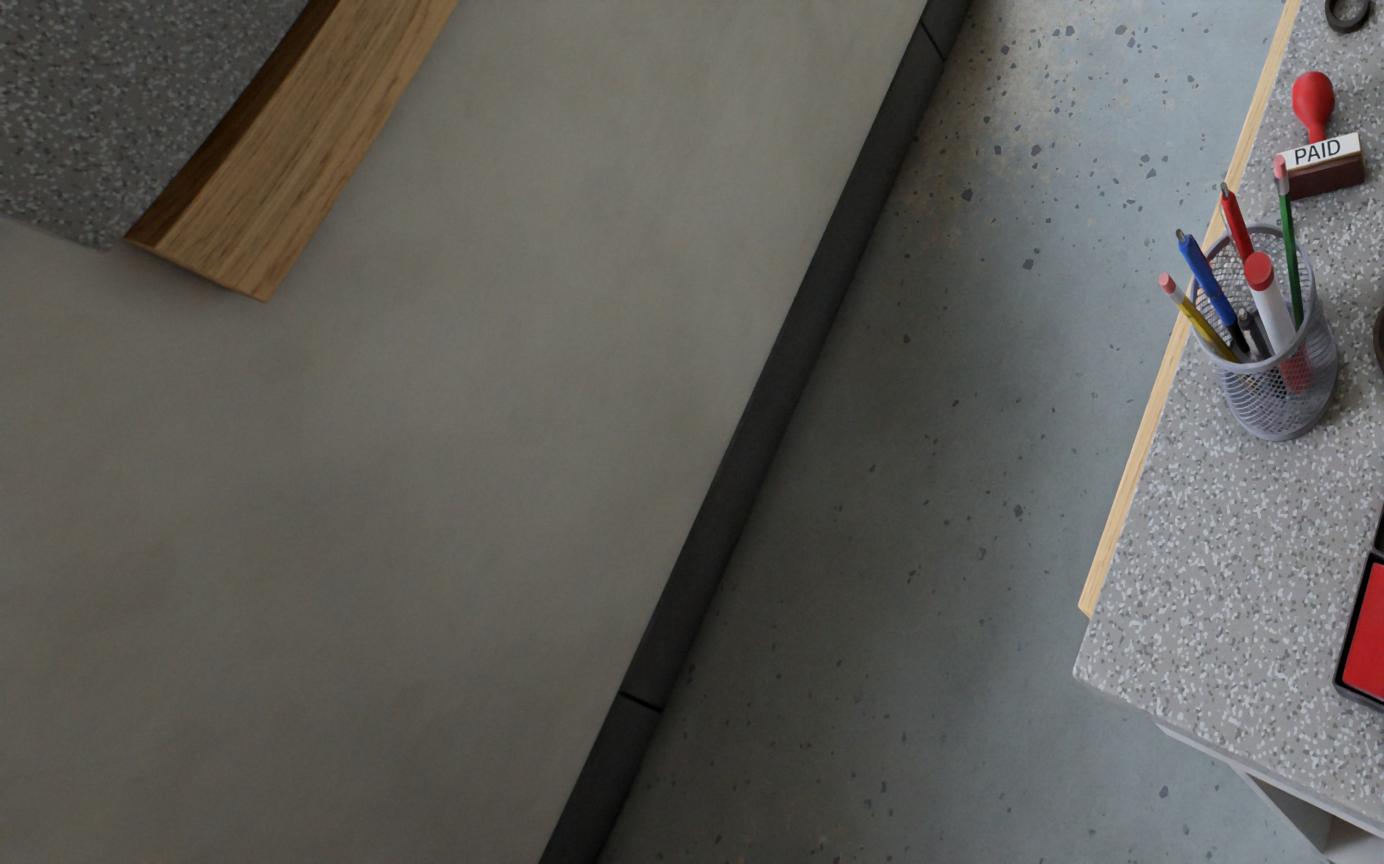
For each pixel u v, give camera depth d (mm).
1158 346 1968
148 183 1163
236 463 1336
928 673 1857
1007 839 1745
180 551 1317
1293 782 785
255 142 1253
